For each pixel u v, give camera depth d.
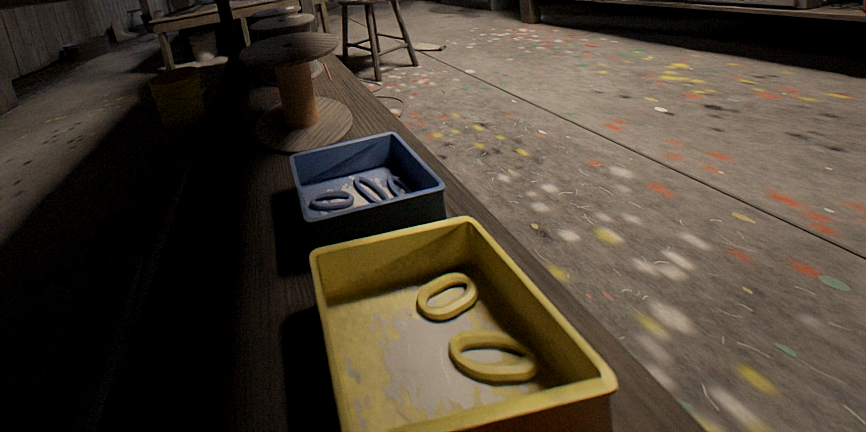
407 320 0.327
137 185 0.931
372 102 0.834
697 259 0.483
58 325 0.519
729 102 0.828
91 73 2.580
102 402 0.422
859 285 0.419
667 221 0.548
